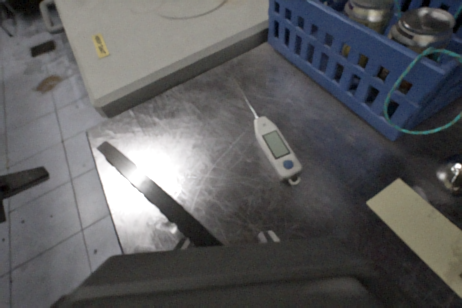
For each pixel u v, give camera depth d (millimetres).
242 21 573
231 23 574
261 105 420
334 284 69
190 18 607
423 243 276
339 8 522
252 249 90
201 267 79
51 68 2051
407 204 301
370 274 73
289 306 61
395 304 73
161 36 576
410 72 272
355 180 327
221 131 398
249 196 331
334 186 326
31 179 364
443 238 277
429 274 261
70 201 1326
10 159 1541
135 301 68
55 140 1589
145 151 393
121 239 318
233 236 305
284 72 460
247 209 322
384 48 284
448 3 402
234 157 368
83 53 573
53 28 697
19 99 1865
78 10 700
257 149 372
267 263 79
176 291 71
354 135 366
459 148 336
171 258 87
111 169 381
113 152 147
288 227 303
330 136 370
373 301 61
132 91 496
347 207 308
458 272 258
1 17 2428
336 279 71
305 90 428
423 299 250
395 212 298
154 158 384
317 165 346
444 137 348
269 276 73
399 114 311
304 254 83
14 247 1218
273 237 140
